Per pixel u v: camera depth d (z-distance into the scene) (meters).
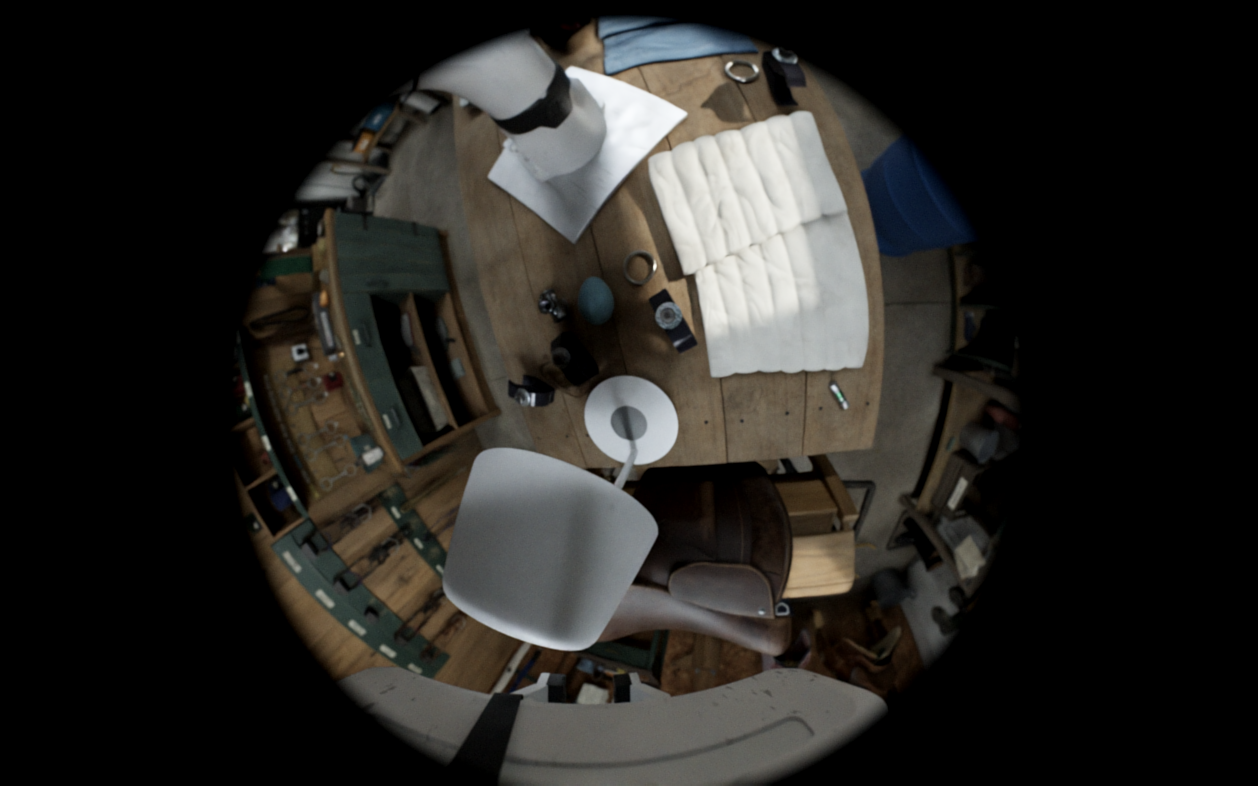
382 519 1.047
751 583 0.331
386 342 1.178
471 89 0.093
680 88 0.181
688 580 0.375
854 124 0.376
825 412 0.321
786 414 0.344
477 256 0.397
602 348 0.400
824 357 0.283
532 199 0.314
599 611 0.125
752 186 0.217
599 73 0.186
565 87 0.140
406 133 0.884
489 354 1.496
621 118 0.222
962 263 0.386
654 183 0.249
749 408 0.362
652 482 0.593
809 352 0.289
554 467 0.143
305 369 0.676
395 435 0.930
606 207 0.302
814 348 0.283
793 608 1.532
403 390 1.250
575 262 0.352
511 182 0.308
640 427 0.419
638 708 0.054
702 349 0.350
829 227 0.214
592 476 0.147
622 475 0.367
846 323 0.254
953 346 0.576
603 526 0.139
